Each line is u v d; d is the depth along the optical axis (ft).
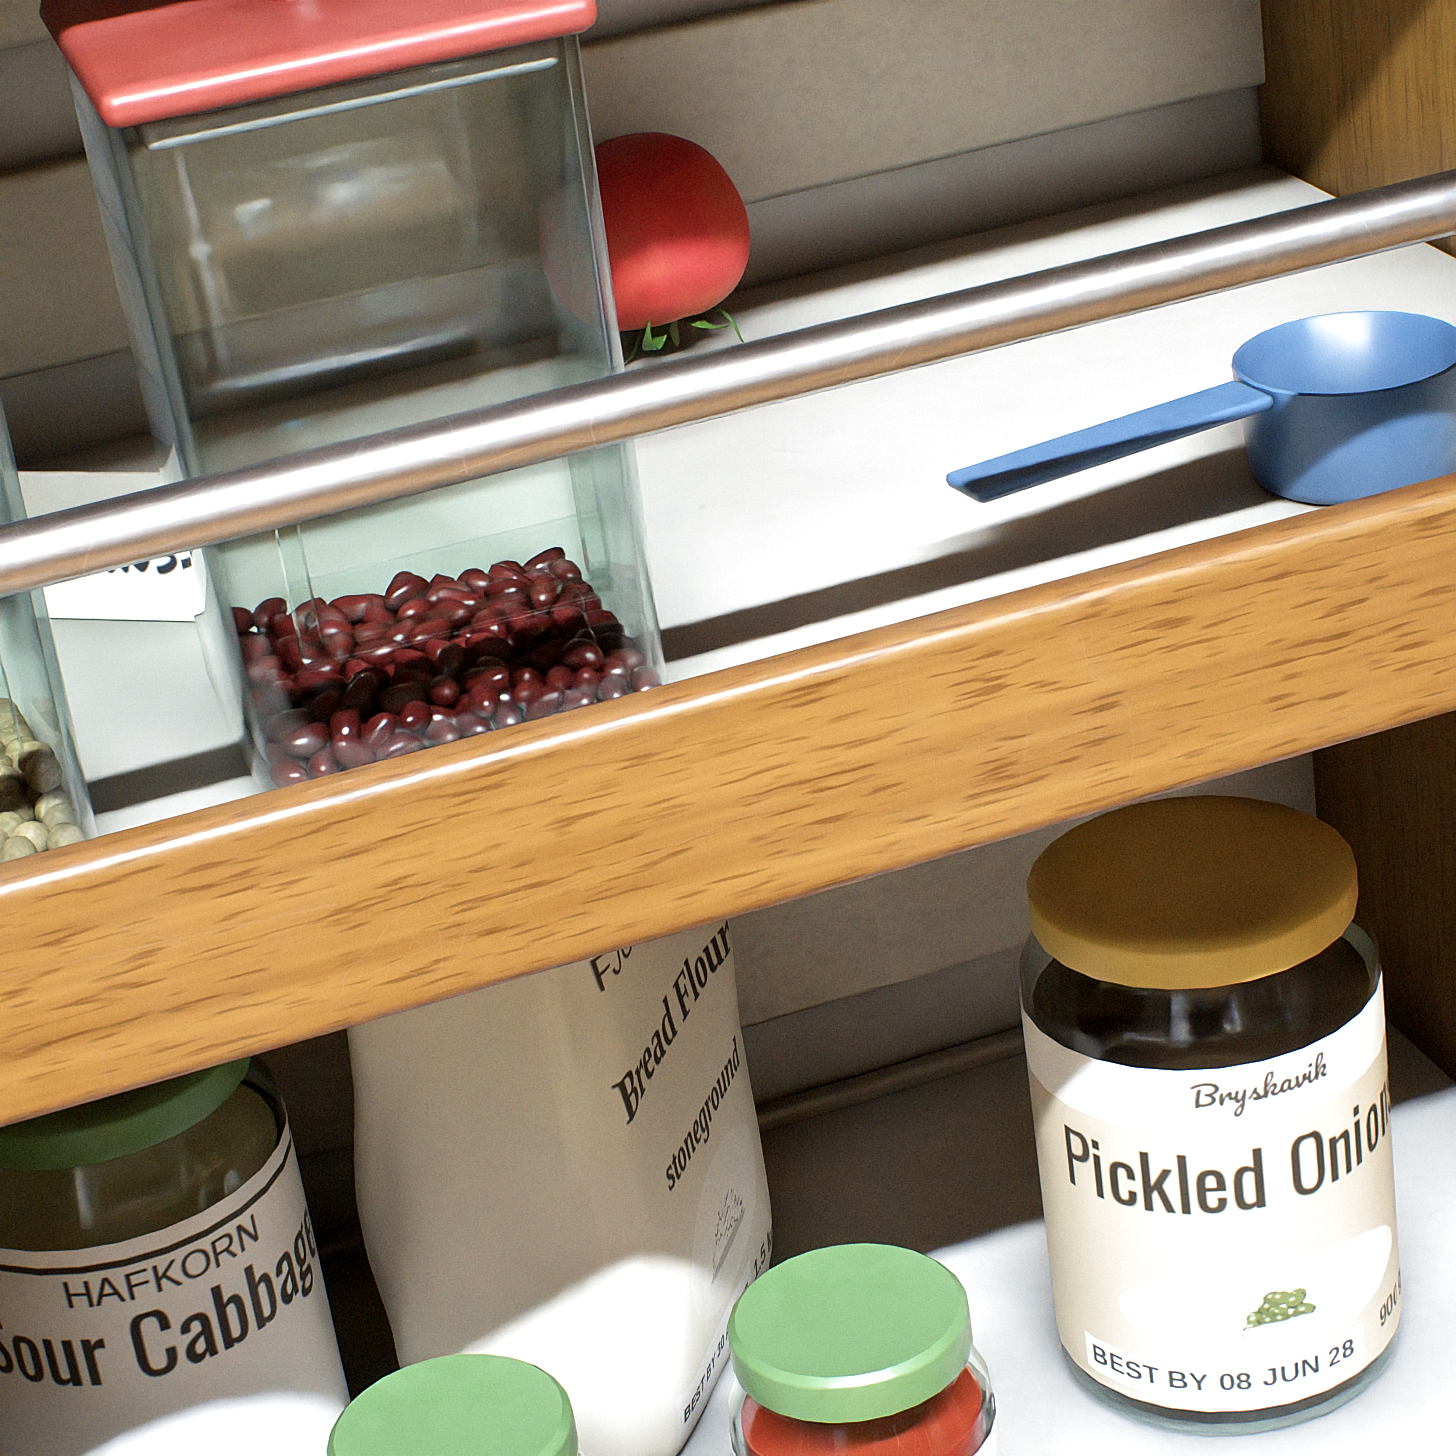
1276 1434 3.407
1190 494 2.982
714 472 3.172
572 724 2.470
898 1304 3.096
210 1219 3.238
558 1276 3.363
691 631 2.864
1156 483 3.013
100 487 2.985
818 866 2.566
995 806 2.597
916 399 3.269
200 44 2.465
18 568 2.283
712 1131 3.502
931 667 2.535
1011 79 3.635
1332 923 3.235
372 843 2.441
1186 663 2.605
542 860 2.490
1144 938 3.212
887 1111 4.021
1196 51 3.692
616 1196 3.314
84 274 3.393
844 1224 3.828
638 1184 3.324
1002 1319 3.634
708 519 3.074
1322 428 2.872
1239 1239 3.298
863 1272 3.147
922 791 2.571
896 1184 3.884
